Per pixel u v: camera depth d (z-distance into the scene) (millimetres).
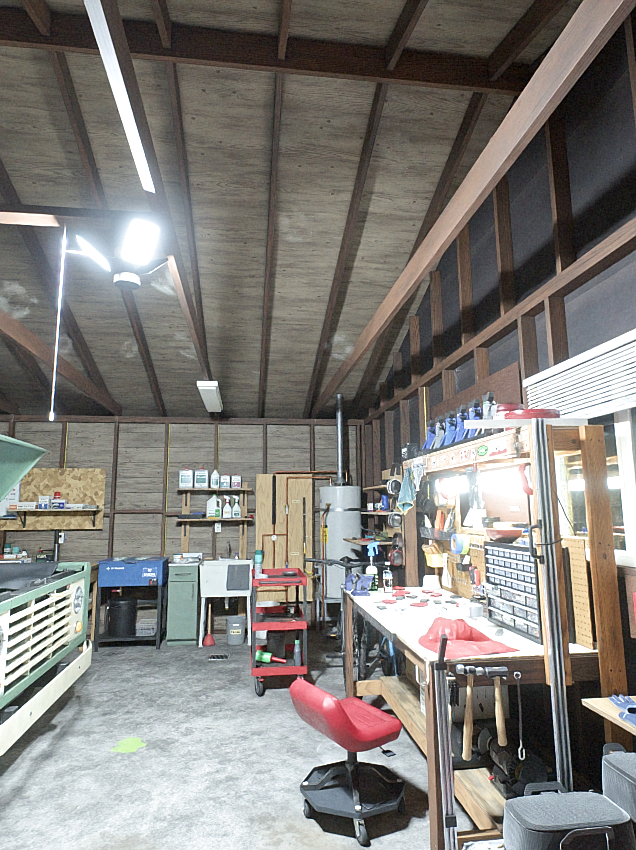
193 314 3414
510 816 1811
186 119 3433
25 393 6475
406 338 5580
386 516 5857
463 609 2575
